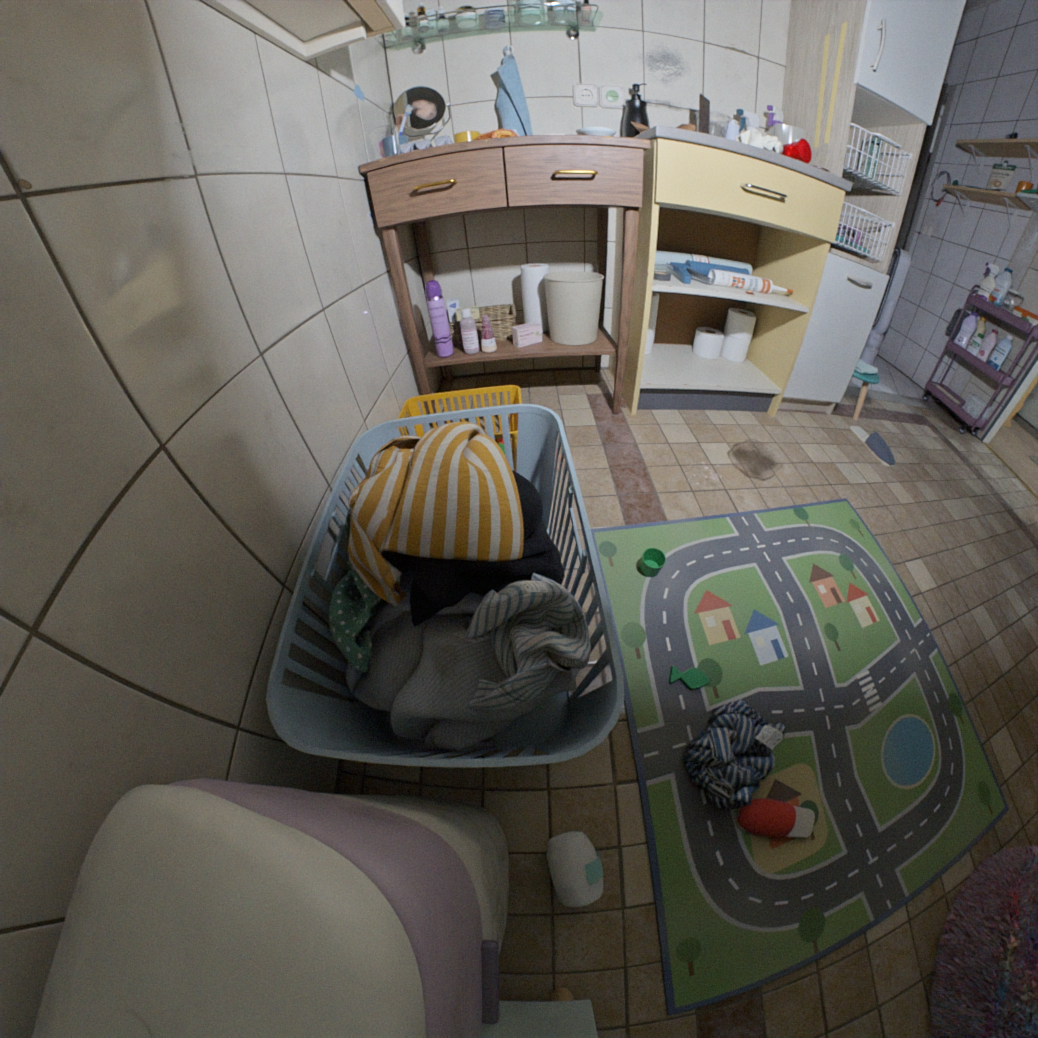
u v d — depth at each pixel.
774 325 0.933
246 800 0.122
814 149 0.472
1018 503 0.619
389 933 0.075
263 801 0.128
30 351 0.081
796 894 0.226
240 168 0.228
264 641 0.352
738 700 0.466
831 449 0.917
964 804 0.192
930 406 1.177
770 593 0.605
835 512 0.728
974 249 0.644
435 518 0.339
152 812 0.078
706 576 0.653
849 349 0.833
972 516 0.634
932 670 0.391
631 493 0.838
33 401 0.090
